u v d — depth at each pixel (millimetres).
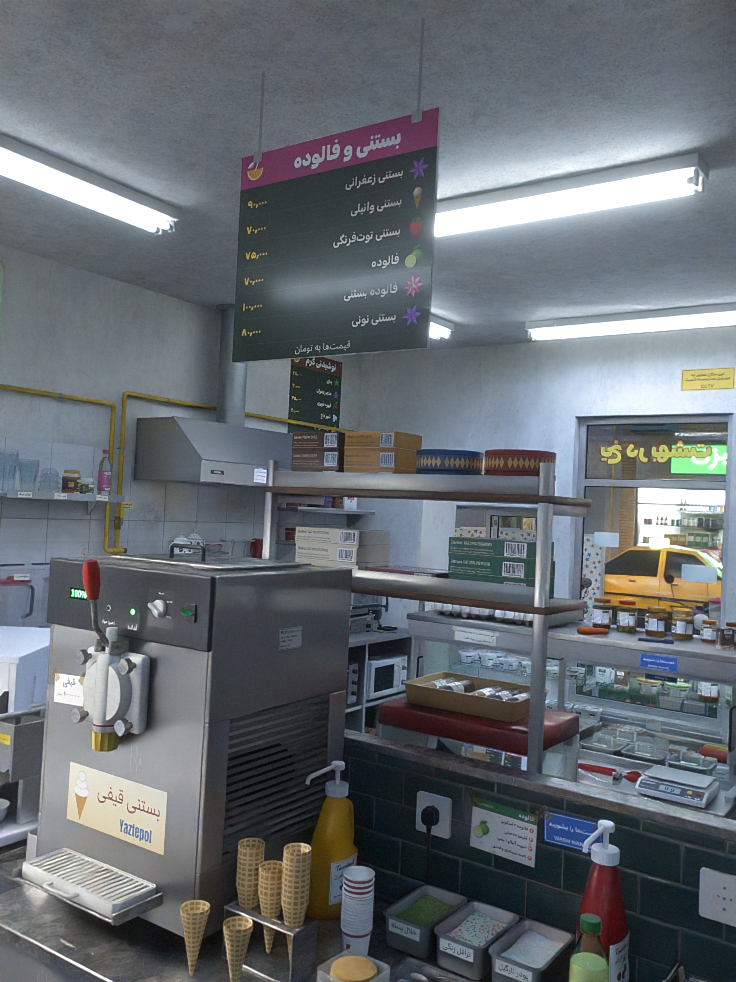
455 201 3207
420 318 2021
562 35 2104
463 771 1877
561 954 1613
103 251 4137
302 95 2468
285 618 1824
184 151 2904
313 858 1833
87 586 1706
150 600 1735
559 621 1929
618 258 3848
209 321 5236
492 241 3689
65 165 3044
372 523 6437
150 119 2676
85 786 1839
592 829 1711
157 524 4939
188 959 1550
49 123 2747
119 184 3234
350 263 2145
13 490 3964
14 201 3498
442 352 6162
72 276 4441
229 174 3085
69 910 1820
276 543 5728
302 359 5961
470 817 1864
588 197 2933
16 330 4192
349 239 2150
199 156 2939
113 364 4664
